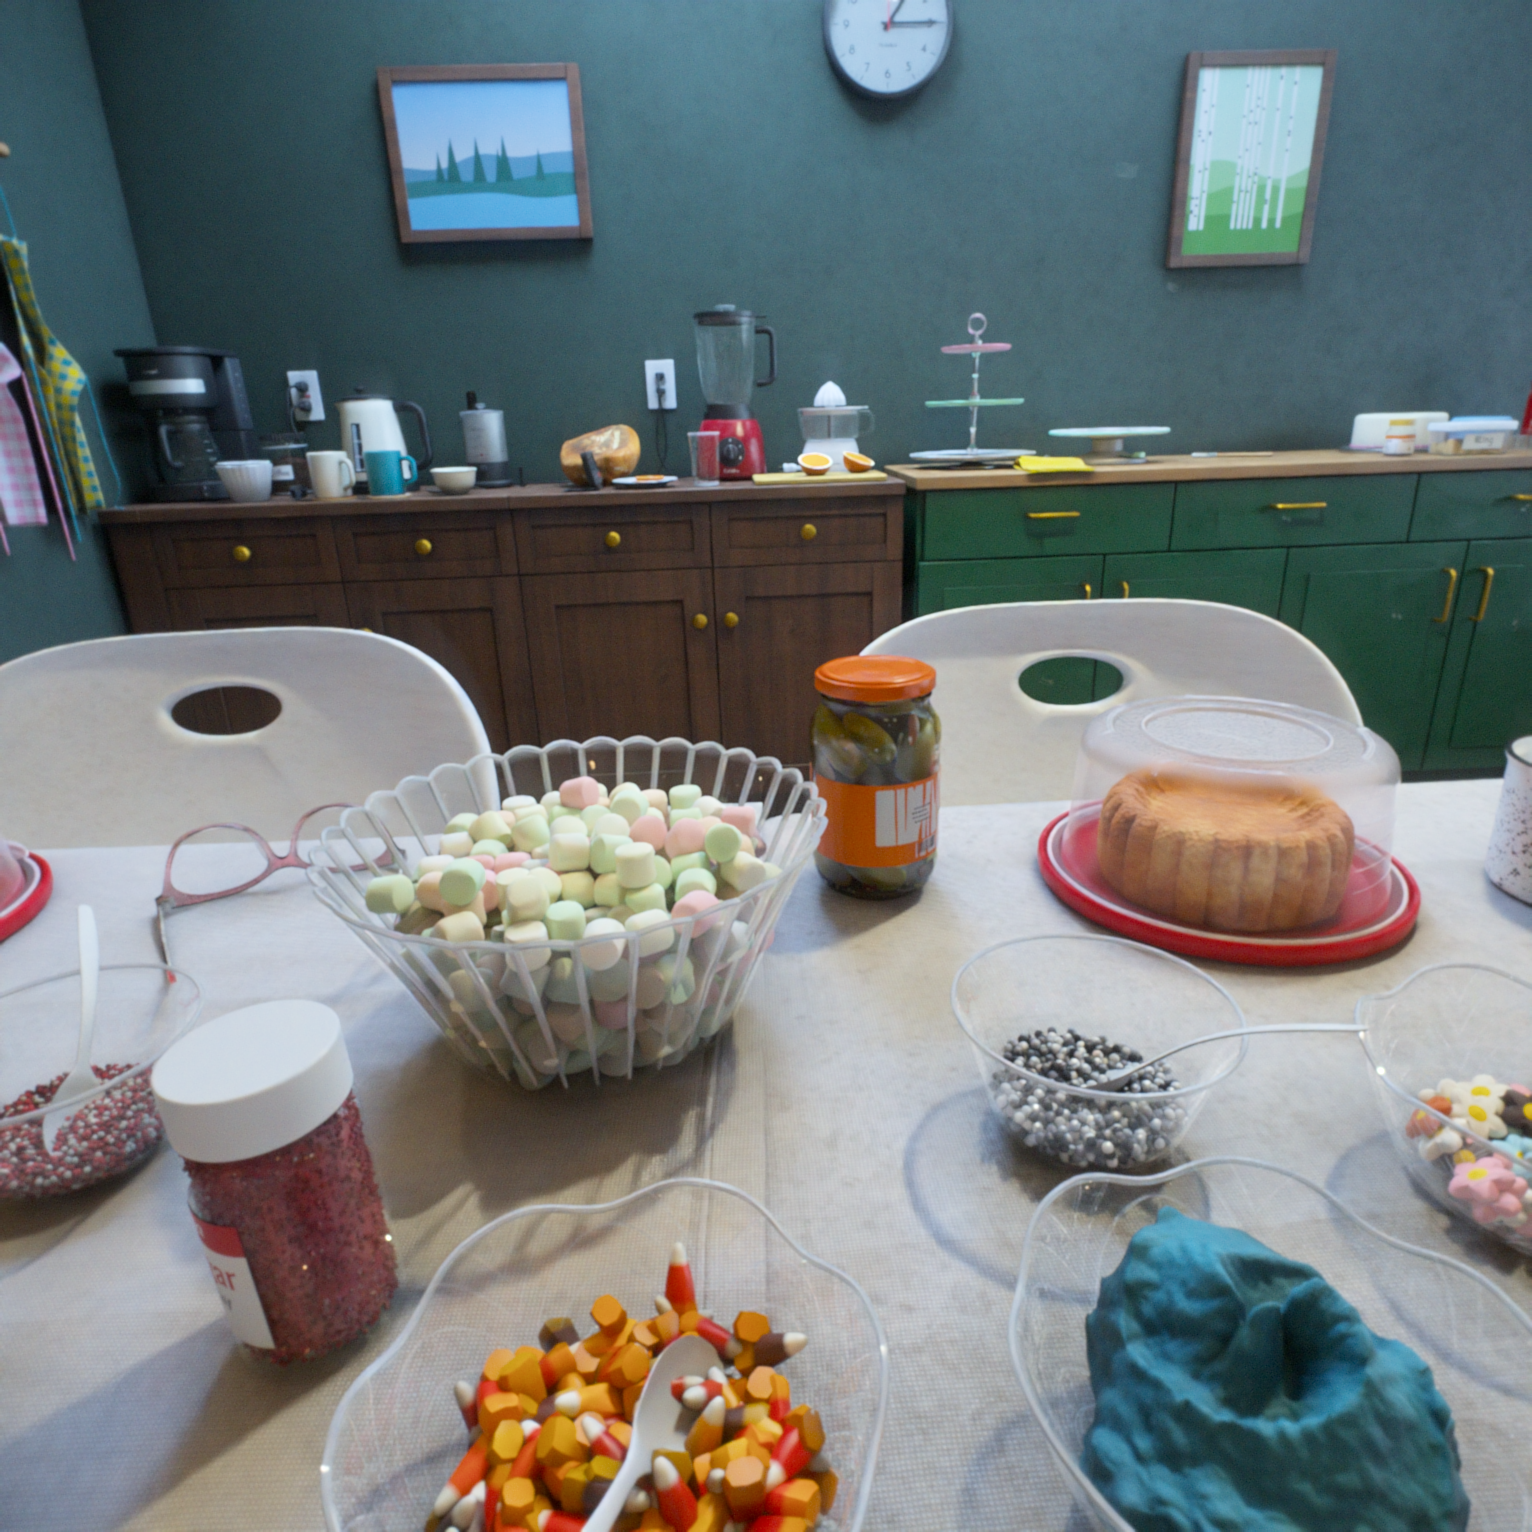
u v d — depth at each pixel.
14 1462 0.268
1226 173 2.390
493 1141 0.378
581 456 2.151
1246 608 2.323
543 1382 0.252
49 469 1.849
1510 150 2.423
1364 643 2.368
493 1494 0.226
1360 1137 0.369
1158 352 2.541
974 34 2.280
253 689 2.297
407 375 2.464
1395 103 2.375
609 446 2.305
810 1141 0.376
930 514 2.212
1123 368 2.550
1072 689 2.373
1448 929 0.508
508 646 2.286
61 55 2.103
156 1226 0.346
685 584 2.259
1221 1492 0.214
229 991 0.489
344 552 2.194
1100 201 2.414
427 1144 0.378
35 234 1.996
